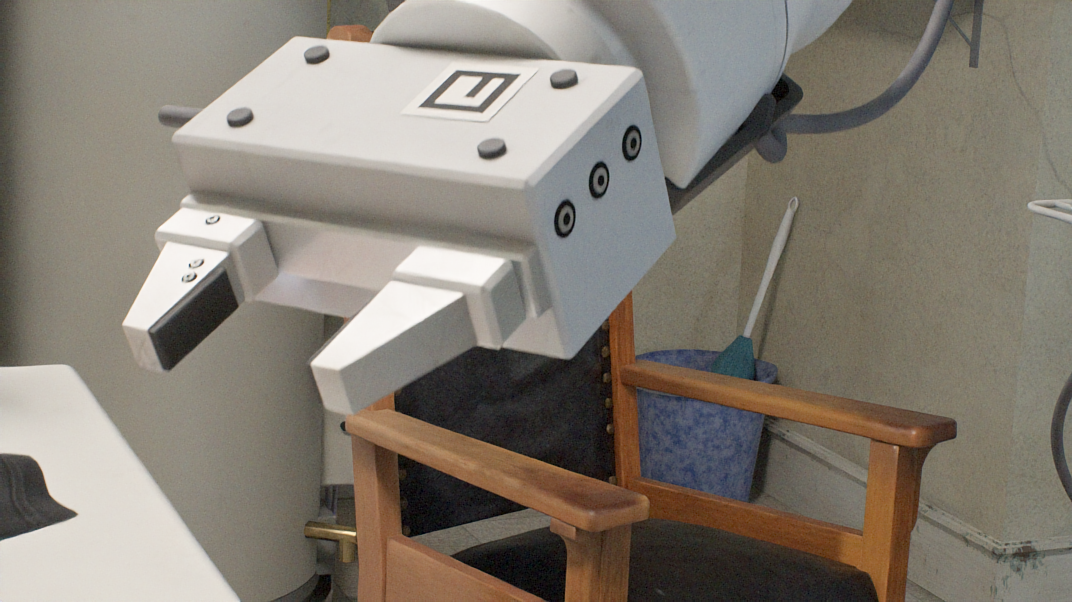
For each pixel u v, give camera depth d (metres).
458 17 0.439
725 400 2.335
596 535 1.869
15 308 2.780
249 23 2.700
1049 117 3.029
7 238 2.771
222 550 2.841
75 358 2.746
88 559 0.653
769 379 3.657
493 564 2.170
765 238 3.841
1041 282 3.090
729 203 3.899
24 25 2.681
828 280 3.630
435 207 0.405
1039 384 3.132
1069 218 1.809
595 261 0.413
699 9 0.450
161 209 2.700
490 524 3.582
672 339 3.915
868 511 2.219
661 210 0.433
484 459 1.991
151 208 2.697
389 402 2.198
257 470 2.853
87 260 2.713
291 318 2.858
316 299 0.445
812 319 3.689
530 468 1.962
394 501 2.210
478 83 0.427
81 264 2.716
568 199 0.400
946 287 3.282
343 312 0.442
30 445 0.778
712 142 0.466
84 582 0.632
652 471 3.691
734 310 3.955
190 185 0.445
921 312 3.353
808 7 0.504
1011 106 3.098
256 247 0.428
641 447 3.709
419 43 0.450
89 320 2.731
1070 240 3.095
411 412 2.227
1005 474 3.153
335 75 0.446
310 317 2.911
